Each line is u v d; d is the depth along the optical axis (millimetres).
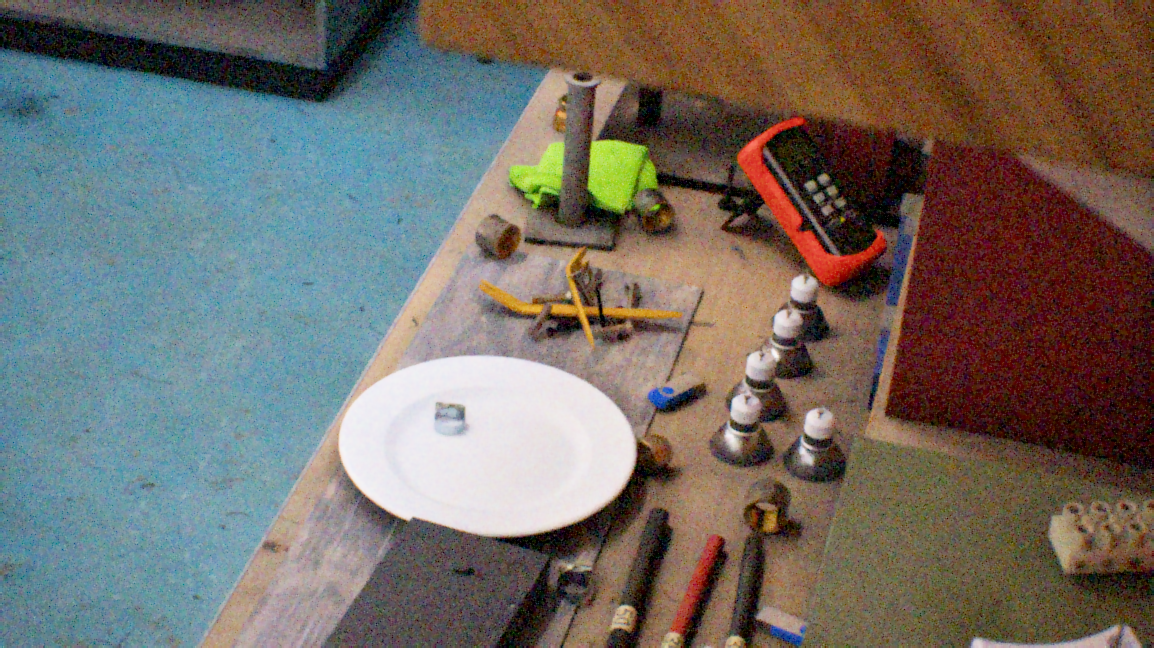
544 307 1791
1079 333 1110
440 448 1629
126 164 3731
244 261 3488
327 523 1555
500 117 3969
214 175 3718
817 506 1617
